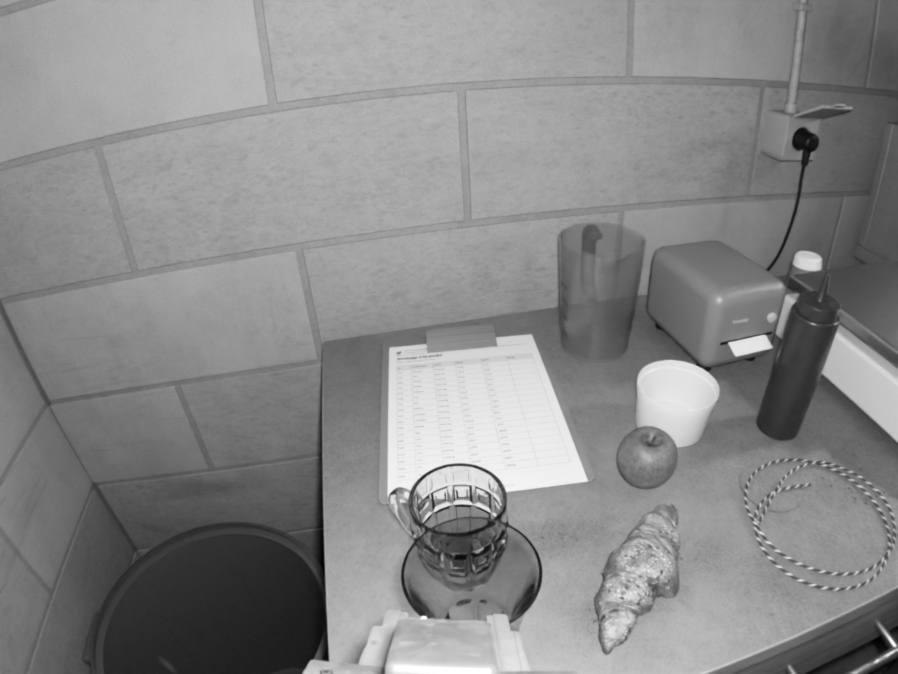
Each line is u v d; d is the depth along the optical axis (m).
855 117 0.821
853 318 0.595
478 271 0.848
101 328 0.768
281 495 1.015
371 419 0.674
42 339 0.754
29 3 0.520
